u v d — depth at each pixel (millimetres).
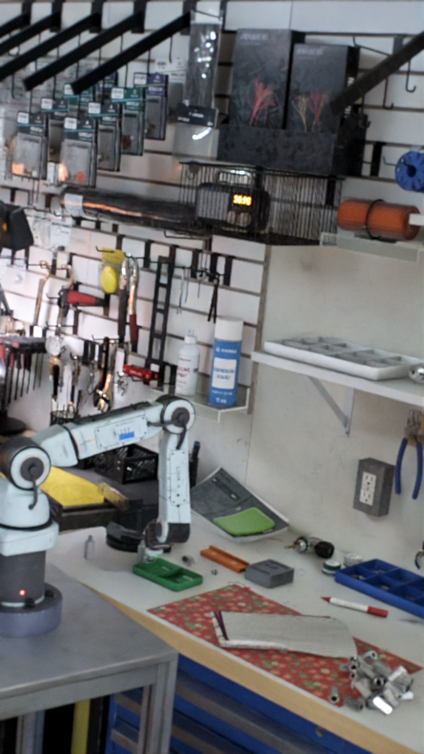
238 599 2359
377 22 2506
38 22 3193
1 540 1971
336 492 2708
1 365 3311
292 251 2744
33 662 1917
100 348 3211
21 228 1994
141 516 2561
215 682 2163
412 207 2434
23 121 2857
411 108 2479
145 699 2037
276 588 2440
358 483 2611
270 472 2844
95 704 2413
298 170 2547
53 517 2424
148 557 2366
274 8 2700
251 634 2165
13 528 1993
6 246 2016
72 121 2729
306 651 2124
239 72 2667
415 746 1837
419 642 2238
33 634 2009
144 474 3068
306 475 2766
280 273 2774
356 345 2603
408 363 2514
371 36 2535
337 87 2482
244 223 2544
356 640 2217
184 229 2633
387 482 2580
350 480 2677
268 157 2602
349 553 2624
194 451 2950
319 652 2131
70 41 3207
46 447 2007
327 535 2736
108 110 2742
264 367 2832
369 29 2522
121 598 2305
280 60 2581
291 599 2389
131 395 3170
